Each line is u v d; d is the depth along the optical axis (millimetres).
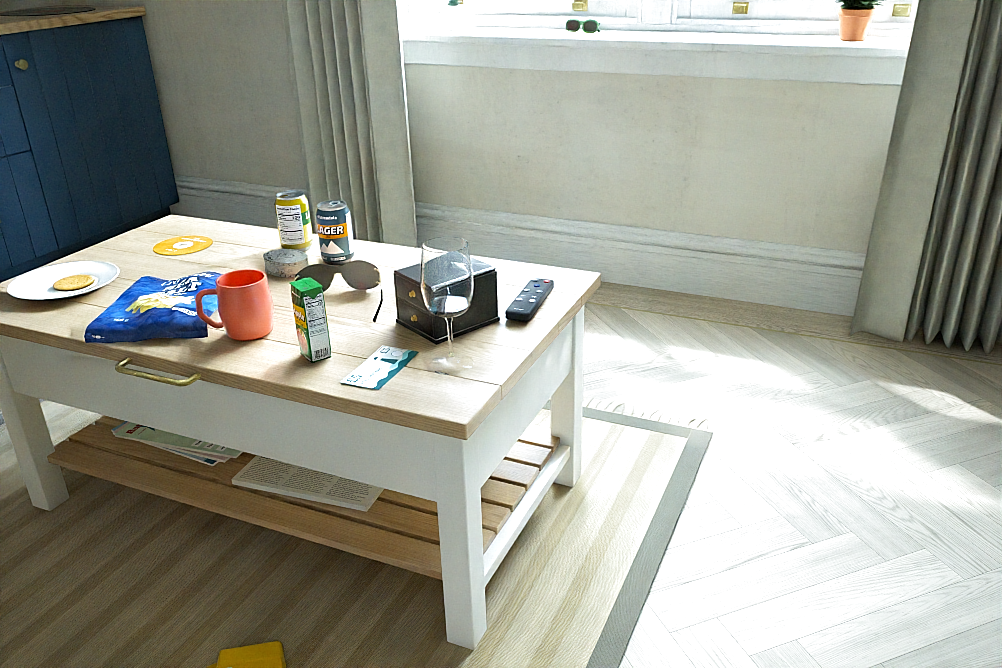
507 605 1441
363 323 1404
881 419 1952
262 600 1466
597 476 1769
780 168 2379
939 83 1993
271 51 2898
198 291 1471
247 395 1324
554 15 2608
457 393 1188
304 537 1453
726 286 2571
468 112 2695
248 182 3183
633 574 1501
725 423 1952
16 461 1869
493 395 1185
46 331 1404
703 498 1703
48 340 1405
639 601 1441
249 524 1653
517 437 1394
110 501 1730
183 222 1910
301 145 2883
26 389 1565
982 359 2201
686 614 1421
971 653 1332
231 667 1269
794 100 2290
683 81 2387
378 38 2534
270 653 1283
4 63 2581
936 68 1991
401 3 2782
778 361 2217
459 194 2835
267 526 1482
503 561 1541
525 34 2492
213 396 1358
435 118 2752
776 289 2512
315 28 2615
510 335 1350
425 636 1383
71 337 1381
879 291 2259
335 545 1428
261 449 1365
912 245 2155
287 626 1410
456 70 2652
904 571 1501
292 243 1699
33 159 2727
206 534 1629
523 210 2763
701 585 1481
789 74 2255
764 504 1681
